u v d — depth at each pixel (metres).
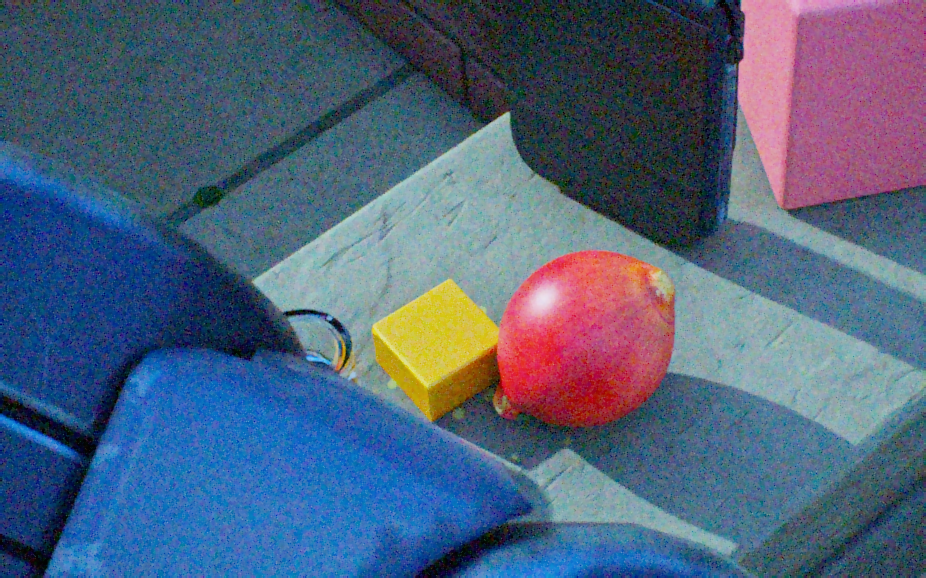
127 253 0.156
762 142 0.985
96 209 0.156
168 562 0.154
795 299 0.946
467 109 1.797
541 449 0.904
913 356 0.923
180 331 0.159
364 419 0.165
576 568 0.166
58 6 1.905
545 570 0.165
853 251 0.962
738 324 0.940
